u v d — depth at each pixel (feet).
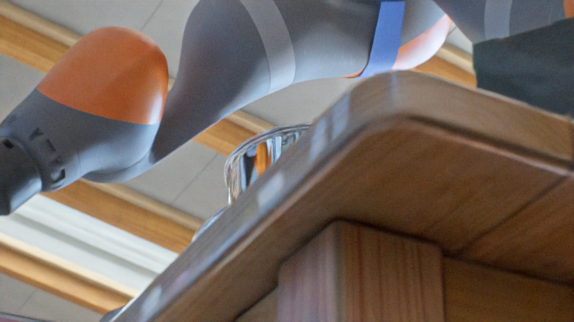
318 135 2.182
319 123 2.190
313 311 2.293
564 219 2.330
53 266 16.720
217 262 2.496
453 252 2.448
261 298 2.633
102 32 4.484
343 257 2.269
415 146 2.095
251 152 4.524
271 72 4.580
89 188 14.867
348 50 4.749
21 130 4.211
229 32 4.504
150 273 17.436
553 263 2.498
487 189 2.226
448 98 2.082
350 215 2.309
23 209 16.867
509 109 2.144
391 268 2.310
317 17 4.640
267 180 2.337
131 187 14.975
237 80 4.546
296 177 2.229
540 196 2.251
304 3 4.619
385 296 2.273
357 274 2.265
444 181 2.200
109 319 3.460
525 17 4.294
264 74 4.568
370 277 2.276
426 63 11.818
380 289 2.275
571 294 2.570
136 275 17.312
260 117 13.402
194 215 15.234
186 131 4.687
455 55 11.885
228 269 2.508
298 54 4.602
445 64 11.941
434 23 4.886
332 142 2.129
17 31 12.576
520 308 2.482
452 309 2.396
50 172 4.238
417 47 4.915
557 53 2.556
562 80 2.508
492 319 2.433
